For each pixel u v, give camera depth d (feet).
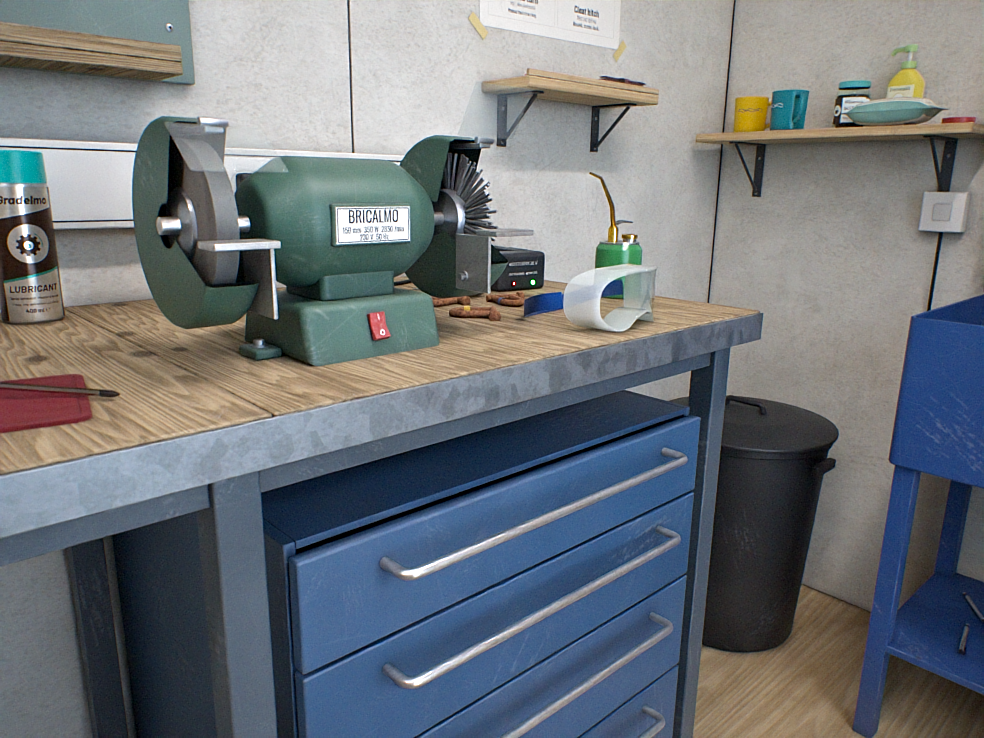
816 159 6.025
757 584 5.510
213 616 2.007
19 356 2.354
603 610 3.142
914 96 5.231
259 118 3.715
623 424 3.164
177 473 1.676
